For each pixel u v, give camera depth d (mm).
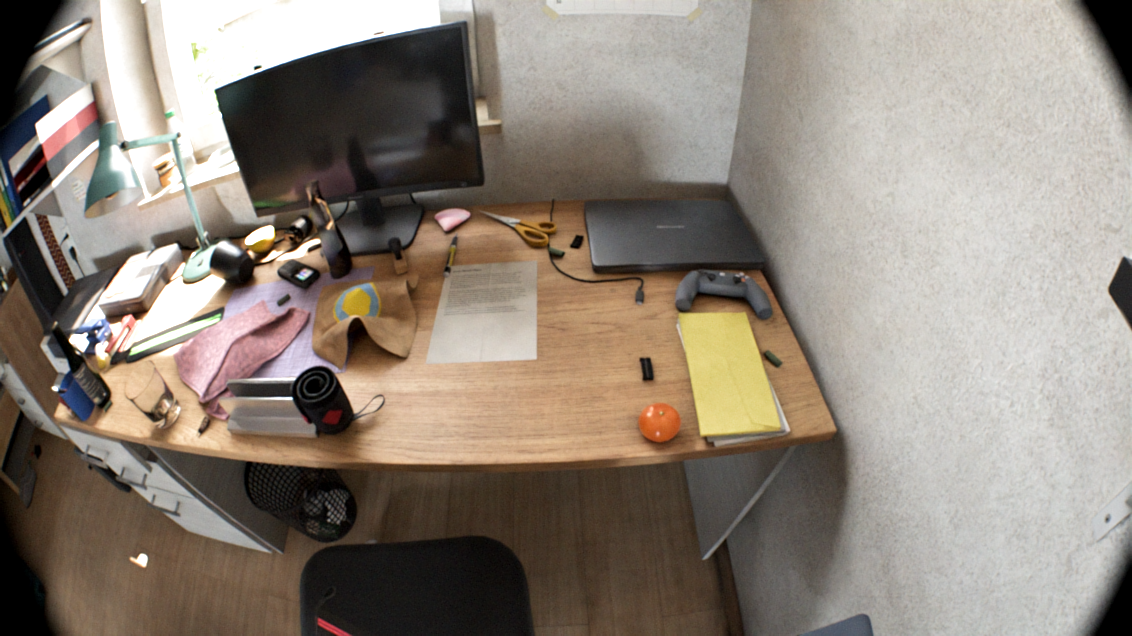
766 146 787
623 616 1007
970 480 317
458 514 1220
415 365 657
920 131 370
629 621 996
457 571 681
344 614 604
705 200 944
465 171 812
